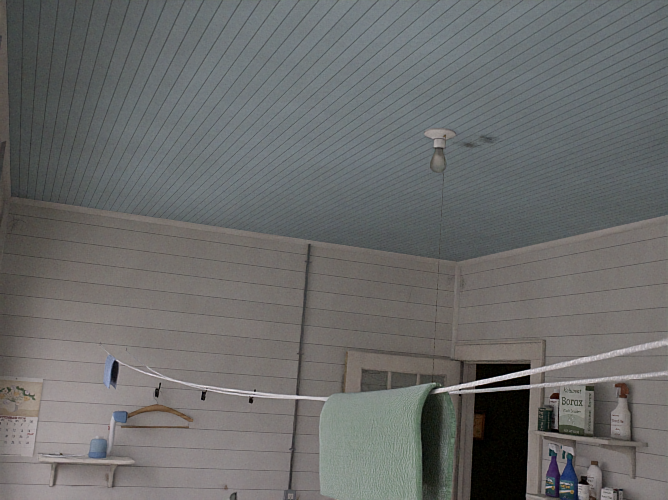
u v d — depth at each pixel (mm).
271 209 4294
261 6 1966
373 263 5315
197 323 4809
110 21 2116
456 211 4012
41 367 4440
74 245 4592
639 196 3464
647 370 3780
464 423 5348
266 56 2268
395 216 4235
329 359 5107
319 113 2712
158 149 3300
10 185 4177
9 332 4400
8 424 4332
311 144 3071
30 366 4419
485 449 6978
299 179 3614
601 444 3709
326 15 1988
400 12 1942
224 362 4842
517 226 4253
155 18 2078
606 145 2818
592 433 3903
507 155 3022
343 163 3300
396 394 948
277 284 5037
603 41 2015
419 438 865
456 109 2575
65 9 2065
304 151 3171
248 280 4967
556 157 3001
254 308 4958
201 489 4692
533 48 2085
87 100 2759
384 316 5296
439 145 2791
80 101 2775
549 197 3597
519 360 4750
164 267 4776
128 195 4217
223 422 4792
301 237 5056
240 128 2940
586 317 4239
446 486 871
